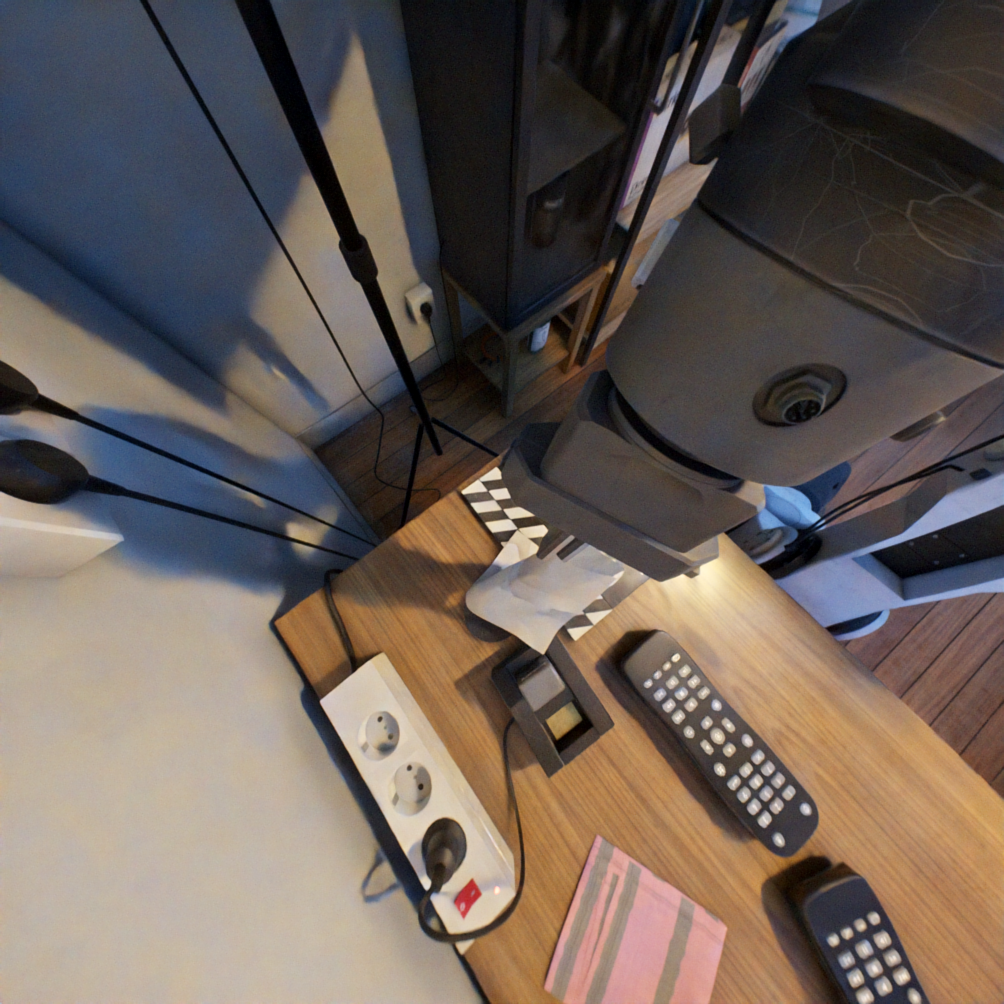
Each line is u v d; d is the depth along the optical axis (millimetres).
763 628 358
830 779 325
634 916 296
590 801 319
